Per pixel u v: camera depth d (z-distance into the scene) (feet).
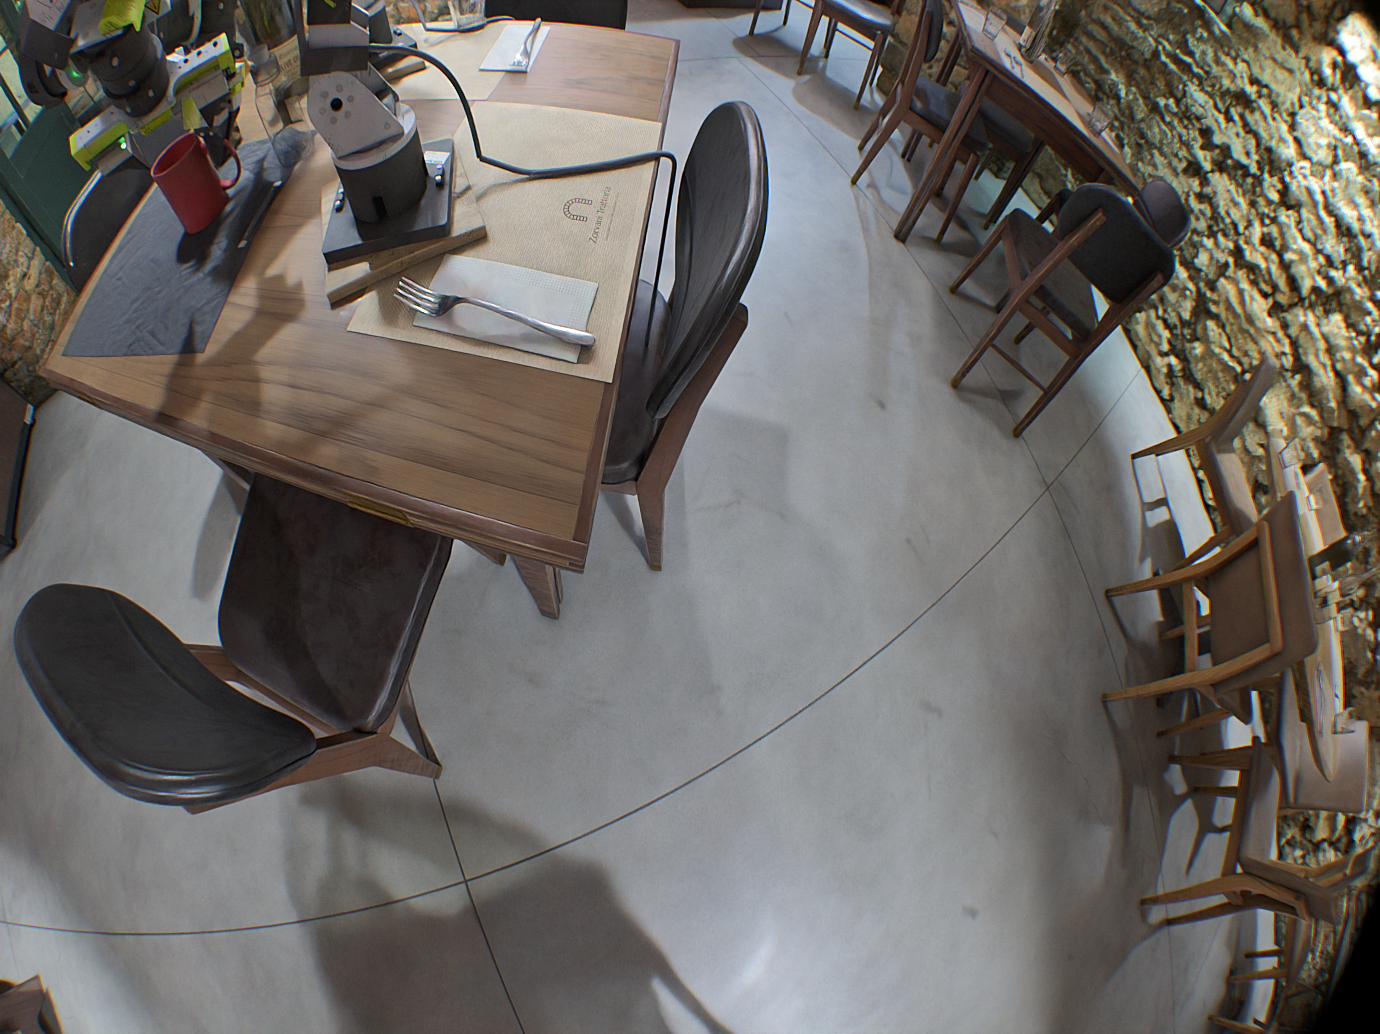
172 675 1.329
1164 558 3.748
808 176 5.894
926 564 3.824
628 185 1.635
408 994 2.456
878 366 4.655
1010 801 2.913
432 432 1.240
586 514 1.165
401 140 1.262
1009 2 4.210
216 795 0.873
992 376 4.715
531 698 3.412
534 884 2.881
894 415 4.426
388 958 2.561
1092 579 3.700
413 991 2.472
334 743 1.702
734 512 4.003
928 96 4.595
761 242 1.406
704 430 4.293
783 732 3.317
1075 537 3.906
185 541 3.725
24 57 0.433
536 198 1.597
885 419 4.403
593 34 2.182
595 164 1.642
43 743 2.666
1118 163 2.712
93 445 4.089
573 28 2.214
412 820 3.013
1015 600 3.659
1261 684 1.941
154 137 2.120
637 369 2.702
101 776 0.712
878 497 4.075
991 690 3.340
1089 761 2.922
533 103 1.864
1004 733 3.171
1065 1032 1.711
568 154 1.704
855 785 3.125
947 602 3.681
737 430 4.301
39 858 2.128
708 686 3.463
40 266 3.902
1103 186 2.238
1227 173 2.434
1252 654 1.361
